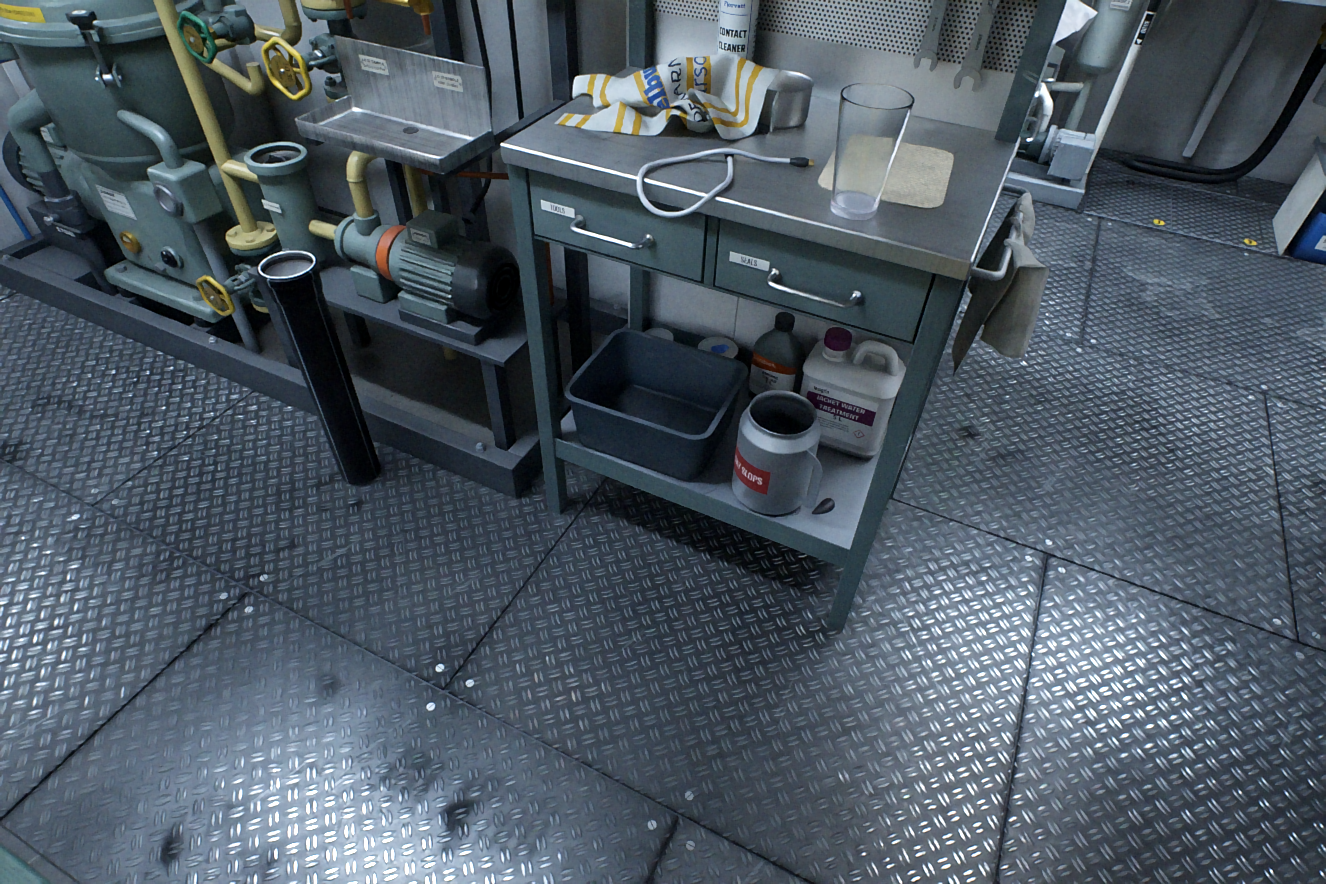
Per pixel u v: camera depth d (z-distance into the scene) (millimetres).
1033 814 1285
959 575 1642
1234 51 2920
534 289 1321
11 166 2139
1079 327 2342
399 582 1585
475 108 1295
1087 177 3138
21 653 1441
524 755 1330
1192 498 1830
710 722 1384
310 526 1685
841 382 1479
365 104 1399
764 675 1456
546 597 1569
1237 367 2218
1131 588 1632
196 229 1821
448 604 1550
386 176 2298
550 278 1640
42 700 1375
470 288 1493
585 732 1363
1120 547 1713
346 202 2450
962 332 1191
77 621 1494
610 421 1486
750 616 1551
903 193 1059
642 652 1483
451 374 2052
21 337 2144
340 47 1344
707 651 1489
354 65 1354
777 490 1412
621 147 1148
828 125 1237
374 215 1598
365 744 1336
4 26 1578
